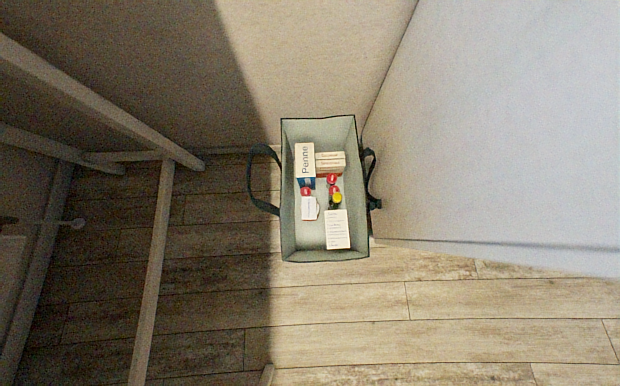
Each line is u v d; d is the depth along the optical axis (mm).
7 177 686
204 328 706
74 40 386
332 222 619
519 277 732
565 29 150
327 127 610
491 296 719
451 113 261
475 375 668
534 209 171
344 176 796
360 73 479
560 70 152
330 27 373
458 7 246
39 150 612
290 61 437
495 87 201
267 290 730
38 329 716
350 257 491
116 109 484
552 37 157
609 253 134
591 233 140
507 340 690
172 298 729
